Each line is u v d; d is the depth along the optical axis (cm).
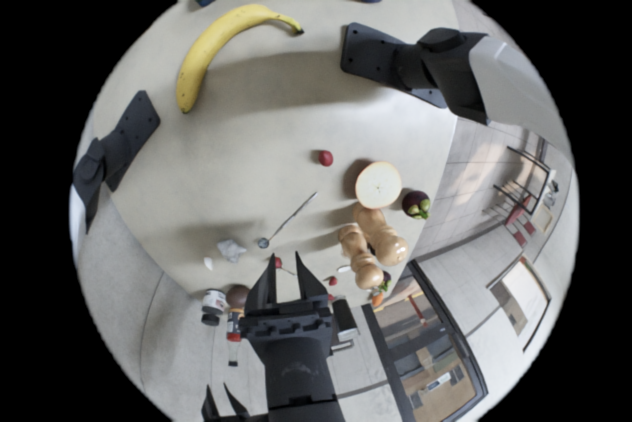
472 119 10.1
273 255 18.7
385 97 19.4
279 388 7.5
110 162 9.3
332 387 8.6
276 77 15.6
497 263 170.4
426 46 8.8
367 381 101.0
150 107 11.7
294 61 14.9
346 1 10.2
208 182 21.2
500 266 164.8
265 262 34.3
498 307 120.6
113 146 9.3
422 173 28.9
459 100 9.8
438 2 7.9
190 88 11.8
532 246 168.7
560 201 94.4
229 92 15.2
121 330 10.0
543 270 119.0
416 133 23.6
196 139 17.3
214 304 33.5
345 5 10.7
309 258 36.6
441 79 9.4
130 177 16.0
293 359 9.6
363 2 10.4
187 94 12.1
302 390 7.4
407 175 28.4
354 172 25.8
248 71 14.4
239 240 29.0
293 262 36.3
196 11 6.0
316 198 27.2
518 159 143.3
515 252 174.3
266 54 13.6
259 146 20.2
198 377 25.2
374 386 96.2
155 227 22.6
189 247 27.3
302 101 18.0
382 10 11.2
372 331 141.4
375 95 19.1
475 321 120.1
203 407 9.2
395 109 20.7
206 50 9.7
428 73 12.3
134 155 14.0
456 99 10.0
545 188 75.1
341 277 45.2
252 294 12.9
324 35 13.4
